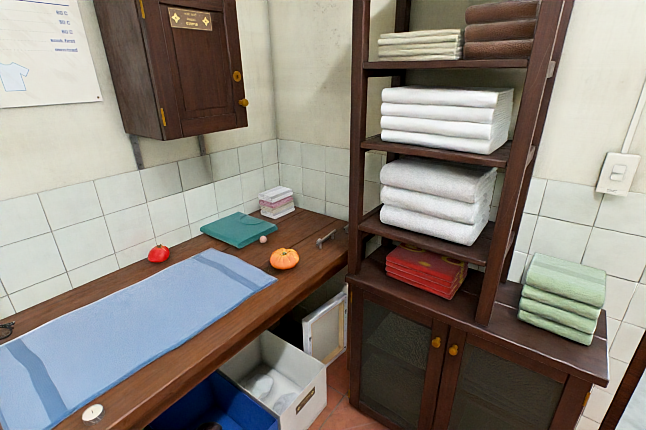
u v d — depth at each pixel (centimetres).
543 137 107.5
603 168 99.1
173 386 80.4
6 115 92.3
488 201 112.2
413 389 132.5
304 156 169.8
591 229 107.7
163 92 97.8
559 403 97.7
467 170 106.0
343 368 186.6
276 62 161.7
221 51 110.1
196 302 105.7
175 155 134.6
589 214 106.4
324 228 155.0
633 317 108.3
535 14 79.5
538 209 114.5
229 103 117.6
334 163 159.9
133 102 106.1
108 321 97.9
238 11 142.7
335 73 144.6
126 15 92.8
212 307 103.2
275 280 116.1
